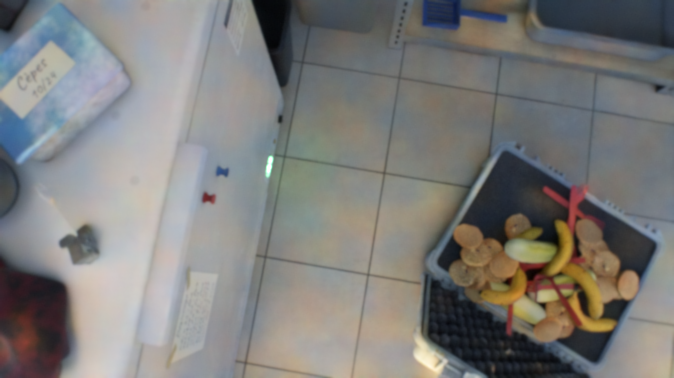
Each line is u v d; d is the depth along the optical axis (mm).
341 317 1459
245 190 1169
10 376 560
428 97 1562
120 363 615
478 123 1549
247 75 1005
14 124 587
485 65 1578
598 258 1288
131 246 635
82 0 687
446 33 1488
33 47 602
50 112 589
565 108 1557
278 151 1535
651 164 1529
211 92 792
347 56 1582
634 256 1333
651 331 1451
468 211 1352
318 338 1449
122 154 653
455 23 1489
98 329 619
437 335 965
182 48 676
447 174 1524
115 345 616
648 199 1512
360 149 1536
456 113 1554
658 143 1539
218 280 1049
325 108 1556
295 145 1538
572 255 1325
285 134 1543
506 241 1340
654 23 1490
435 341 955
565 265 1268
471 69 1576
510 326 1193
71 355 614
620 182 1520
